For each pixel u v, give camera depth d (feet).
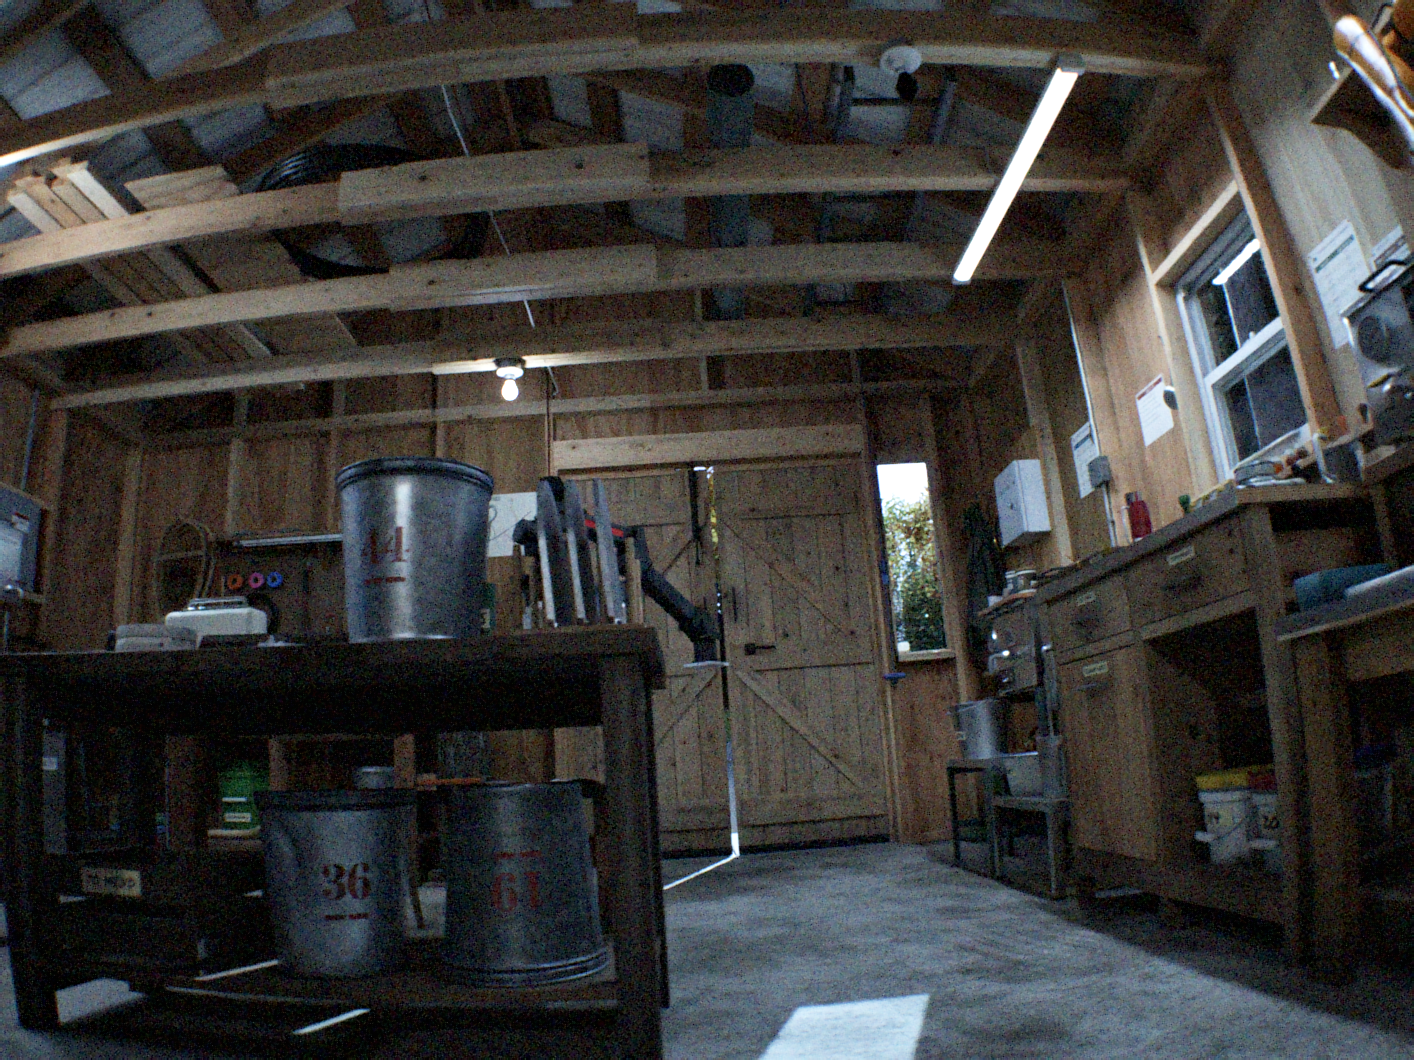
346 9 10.976
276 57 7.220
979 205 11.709
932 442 15.722
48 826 9.704
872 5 9.805
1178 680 6.444
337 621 14.926
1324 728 4.134
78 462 14.048
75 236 9.301
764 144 13.142
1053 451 13.032
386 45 7.213
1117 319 10.684
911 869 11.144
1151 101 8.836
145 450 15.788
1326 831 4.054
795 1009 5.353
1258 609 4.925
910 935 7.222
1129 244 10.127
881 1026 4.815
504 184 9.175
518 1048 4.810
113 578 14.995
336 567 15.216
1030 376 13.316
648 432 16.084
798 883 10.851
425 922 9.196
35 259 9.247
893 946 6.879
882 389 15.949
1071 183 9.399
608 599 5.123
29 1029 4.207
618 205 16.251
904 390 15.945
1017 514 12.816
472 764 12.637
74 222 9.258
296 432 15.829
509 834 4.711
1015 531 12.939
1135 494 7.555
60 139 7.249
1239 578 5.117
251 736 7.220
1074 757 7.783
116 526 15.187
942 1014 4.900
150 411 16.230
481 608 5.478
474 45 7.188
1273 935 5.163
